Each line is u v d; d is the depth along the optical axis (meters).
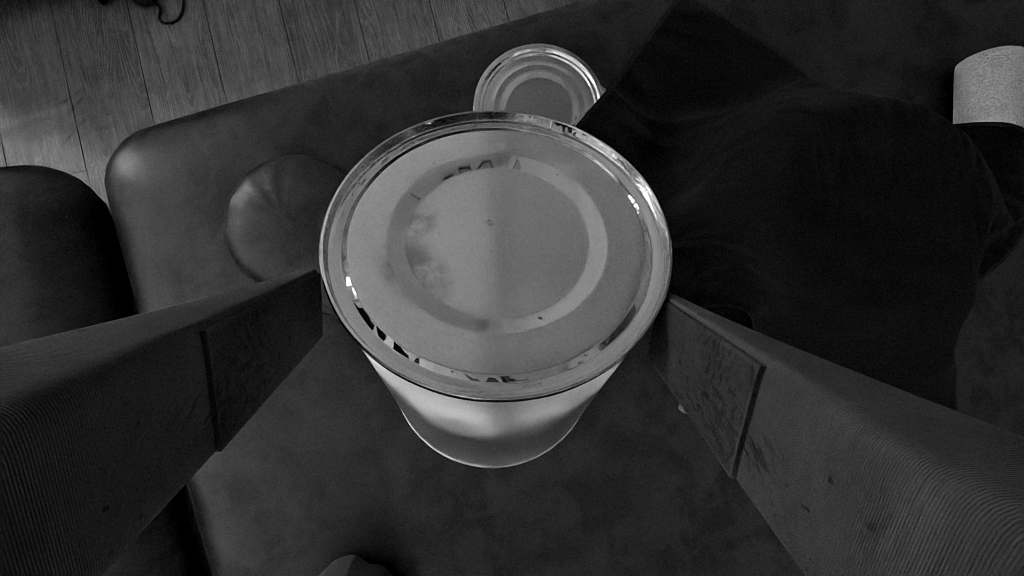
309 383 0.403
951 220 0.295
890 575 0.053
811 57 0.426
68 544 0.053
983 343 0.417
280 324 0.101
